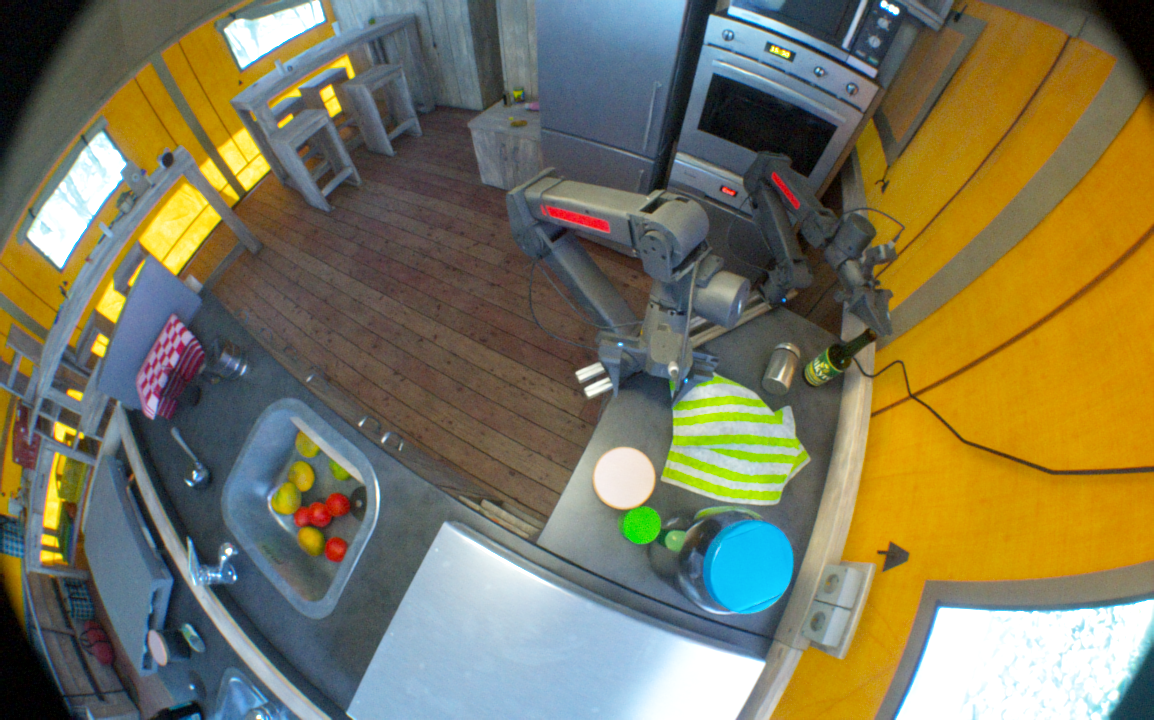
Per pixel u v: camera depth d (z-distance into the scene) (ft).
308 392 2.239
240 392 2.181
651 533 1.763
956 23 1.225
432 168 7.835
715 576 1.154
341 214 7.148
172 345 1.944
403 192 7.437
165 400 1.864
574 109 4.236
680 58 3.176
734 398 2.225
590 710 1.286
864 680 1.054
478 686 1.307
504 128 5.663
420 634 1.399
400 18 5.884
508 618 1.483
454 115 9.074
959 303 1.595
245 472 1.983
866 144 3.829
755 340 2.596
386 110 9.499
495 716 1.237
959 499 1.146
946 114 1.802
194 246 6.576
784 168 2.146
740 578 1.150
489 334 5.923
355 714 1.112
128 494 1.428
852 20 1.747
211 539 1.643
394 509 1.970
